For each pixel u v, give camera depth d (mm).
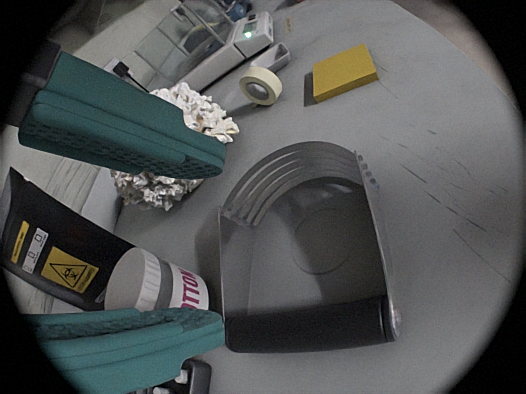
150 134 68
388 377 119
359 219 190
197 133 85
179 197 324
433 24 1516
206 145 87
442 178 162
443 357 105
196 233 304
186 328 74
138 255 200
